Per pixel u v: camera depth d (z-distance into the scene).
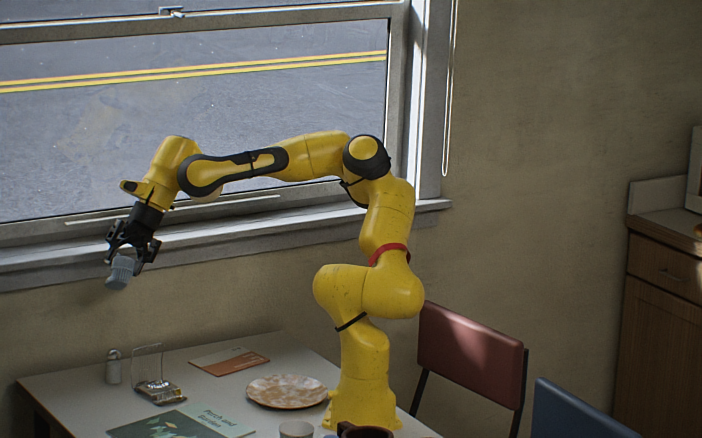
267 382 3.909
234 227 4.127
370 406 3.645
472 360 4.174
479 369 4.158
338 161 3.802
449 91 4.411
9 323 3.886
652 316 4.873
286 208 4.302
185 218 4.143
